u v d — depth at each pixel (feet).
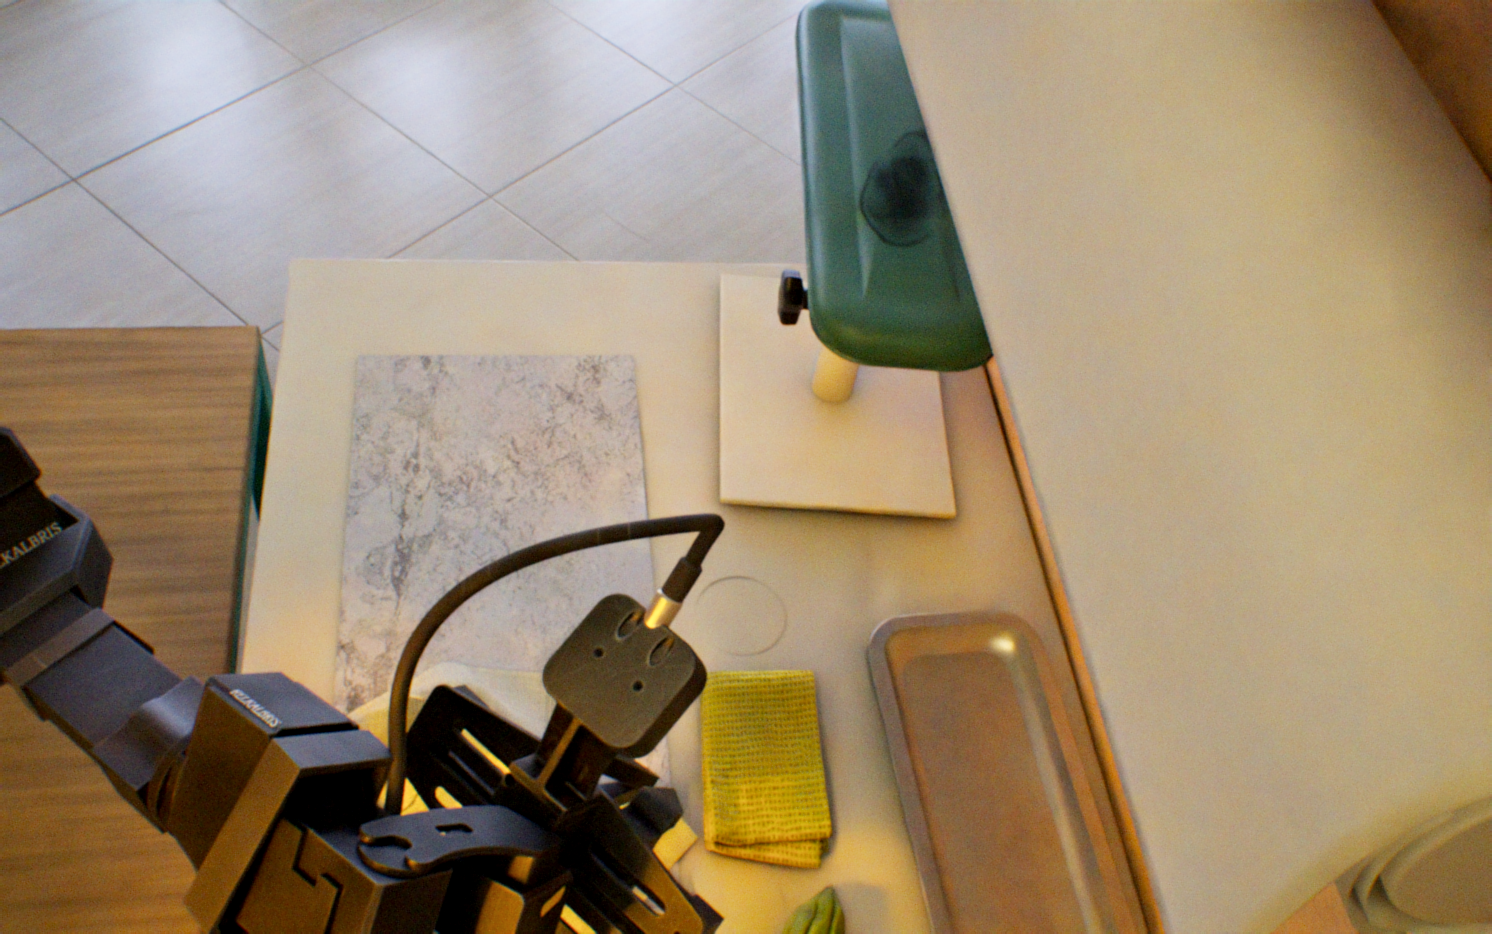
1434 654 1.031
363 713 2.389
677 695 1.679
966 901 2.416
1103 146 1.494
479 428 2.925
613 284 3.249
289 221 7.225
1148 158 1.422
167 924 2.726
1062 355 1.586
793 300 2.820
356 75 8.018
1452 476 1.087
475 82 8.111
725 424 2.981
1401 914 1.215
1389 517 1.096
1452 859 1.053
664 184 7.764
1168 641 1.339
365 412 2.914
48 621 1.950
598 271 3.270
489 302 3.165
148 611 3.141
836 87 2.662
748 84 8.419
